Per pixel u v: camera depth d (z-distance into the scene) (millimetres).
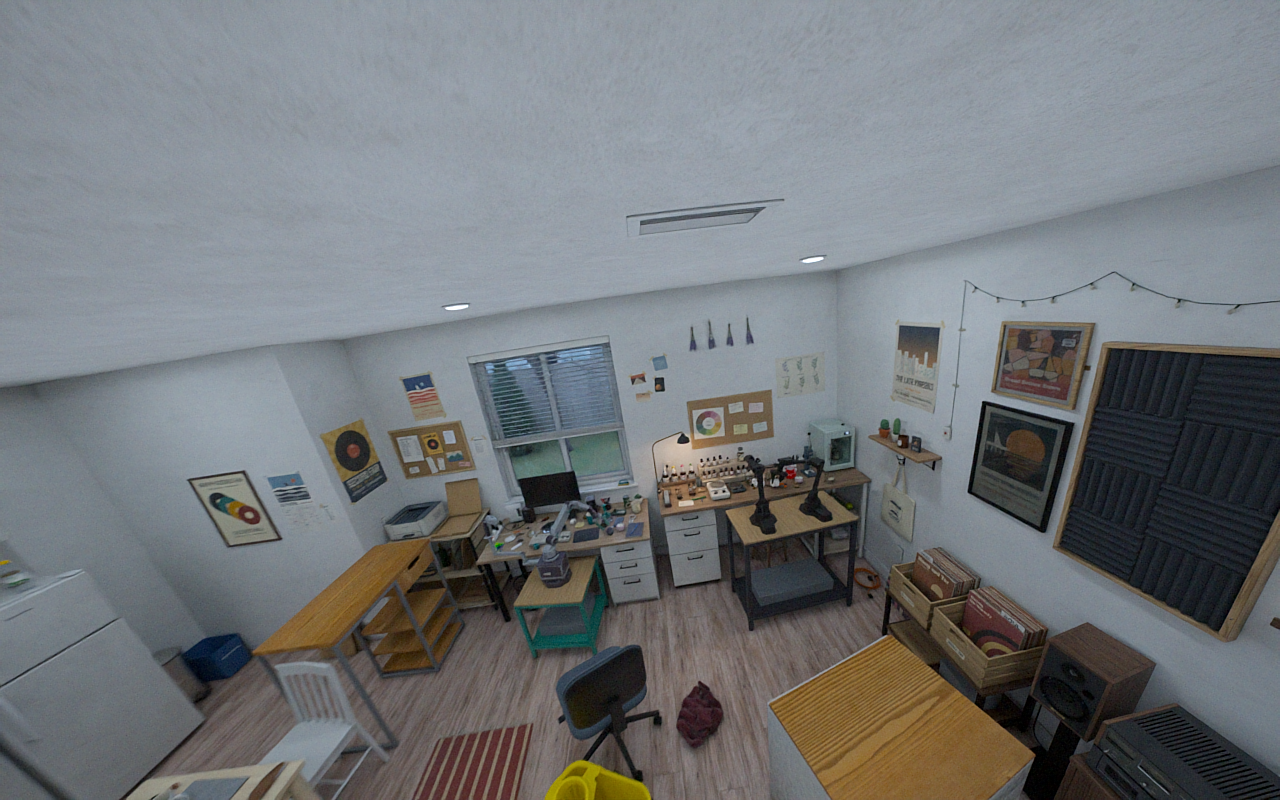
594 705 1641
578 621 2764
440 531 3132
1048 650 1426
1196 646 1169
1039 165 692
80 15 178
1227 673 1101
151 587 2682
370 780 2020
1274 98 477
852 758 1279
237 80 240
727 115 395
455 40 241
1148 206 1136
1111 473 1335
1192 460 1100
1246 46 347
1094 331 1347
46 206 343
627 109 359
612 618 3062
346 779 1866
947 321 2046
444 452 3296
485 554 2983
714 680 2407
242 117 276
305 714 1960
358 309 1430
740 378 3333
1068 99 430
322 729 1921
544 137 390
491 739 2184
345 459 2799
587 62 283
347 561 2857
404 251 739
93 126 255
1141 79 396
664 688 2397
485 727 2263
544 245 892
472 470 3384
